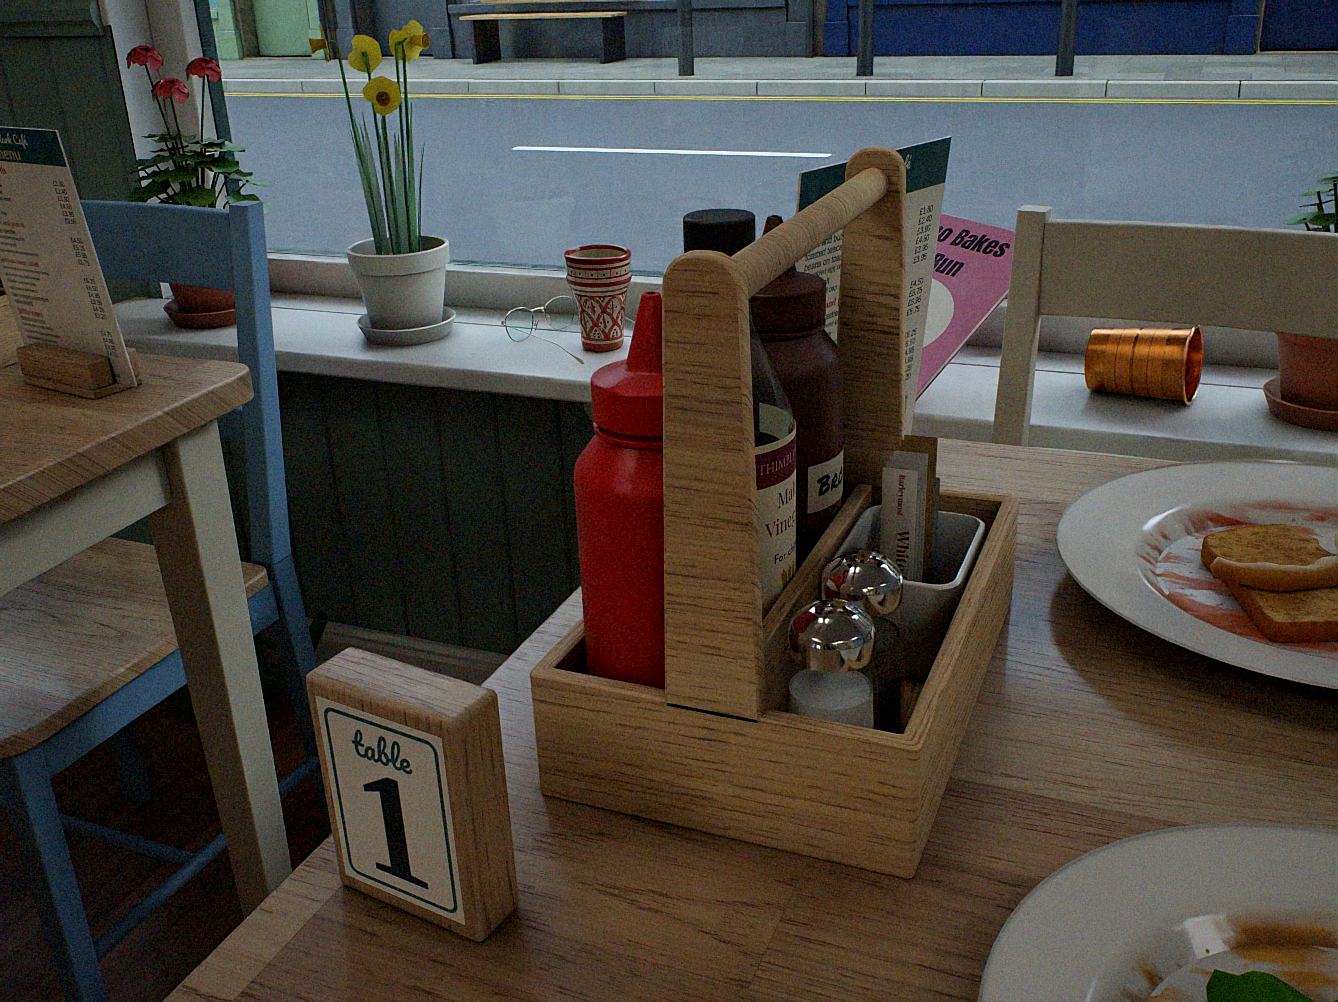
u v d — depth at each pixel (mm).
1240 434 1217
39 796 1176
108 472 1046
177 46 1784
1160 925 437
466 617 1887
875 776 472
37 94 1821
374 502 1871
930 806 502
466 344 1594
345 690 448
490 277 1732
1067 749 558
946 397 1345
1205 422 1250
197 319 1696
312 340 1637
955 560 654
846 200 558
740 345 427
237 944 467
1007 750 559
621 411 479
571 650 537
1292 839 468
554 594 1807
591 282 1493
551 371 1479
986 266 1383
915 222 766
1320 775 535
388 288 1566
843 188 570
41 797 1178
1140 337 1291
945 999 430
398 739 441
